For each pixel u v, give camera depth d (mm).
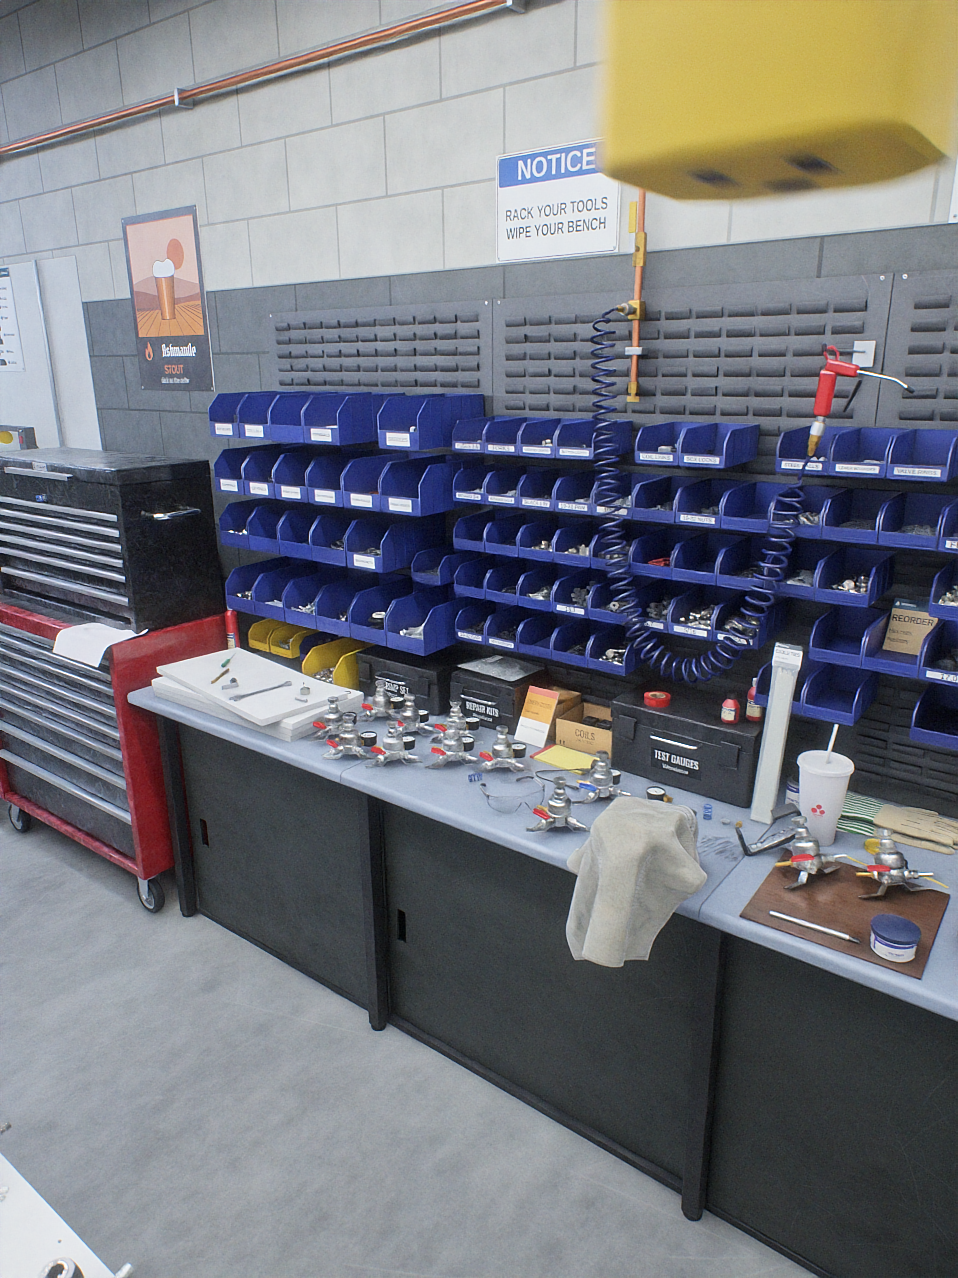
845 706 1907
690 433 1923
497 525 2310
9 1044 2432
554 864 1816
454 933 2258
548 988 2099
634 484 2187
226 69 2720
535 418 2315
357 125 2469
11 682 3227
